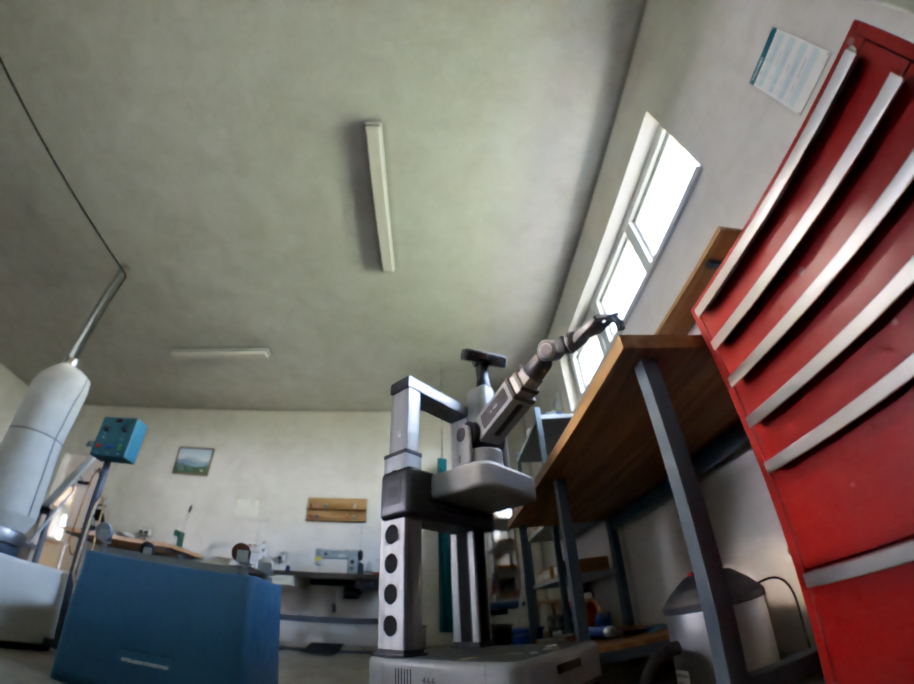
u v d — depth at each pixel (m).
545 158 2.432
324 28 1.702
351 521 4.103
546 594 3.778
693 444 1.347
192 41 1.618
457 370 4.364
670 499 1.723
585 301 3.018
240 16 1.573
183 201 2.425
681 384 0.971
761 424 0.659
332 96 2.014
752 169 1.155
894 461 0.384
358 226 2.783
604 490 1.723
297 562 3.796
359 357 4.073
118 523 3.730
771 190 0.574
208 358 3.810
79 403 1.660
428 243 2.957
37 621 1.086
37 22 1.258
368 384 4.500
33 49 1.361
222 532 3.881
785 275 0.595
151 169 2.182
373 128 2.137
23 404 1.450
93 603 0.996
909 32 0.513
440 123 2.212
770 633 0.789
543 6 1.685
